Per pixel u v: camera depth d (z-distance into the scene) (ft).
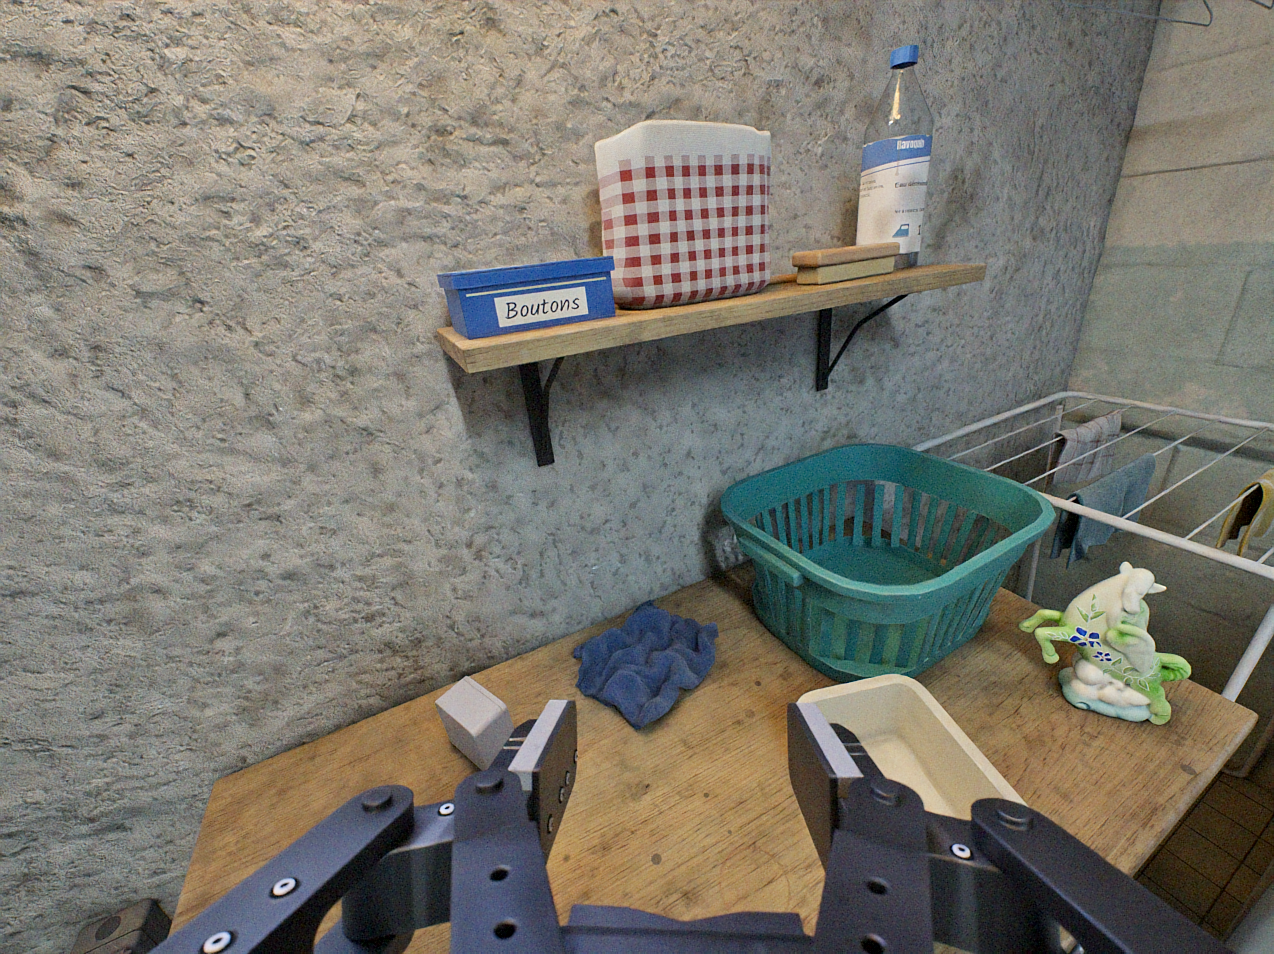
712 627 2.323
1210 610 3.895
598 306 1.643
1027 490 2.282
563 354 1.473
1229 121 3.159
